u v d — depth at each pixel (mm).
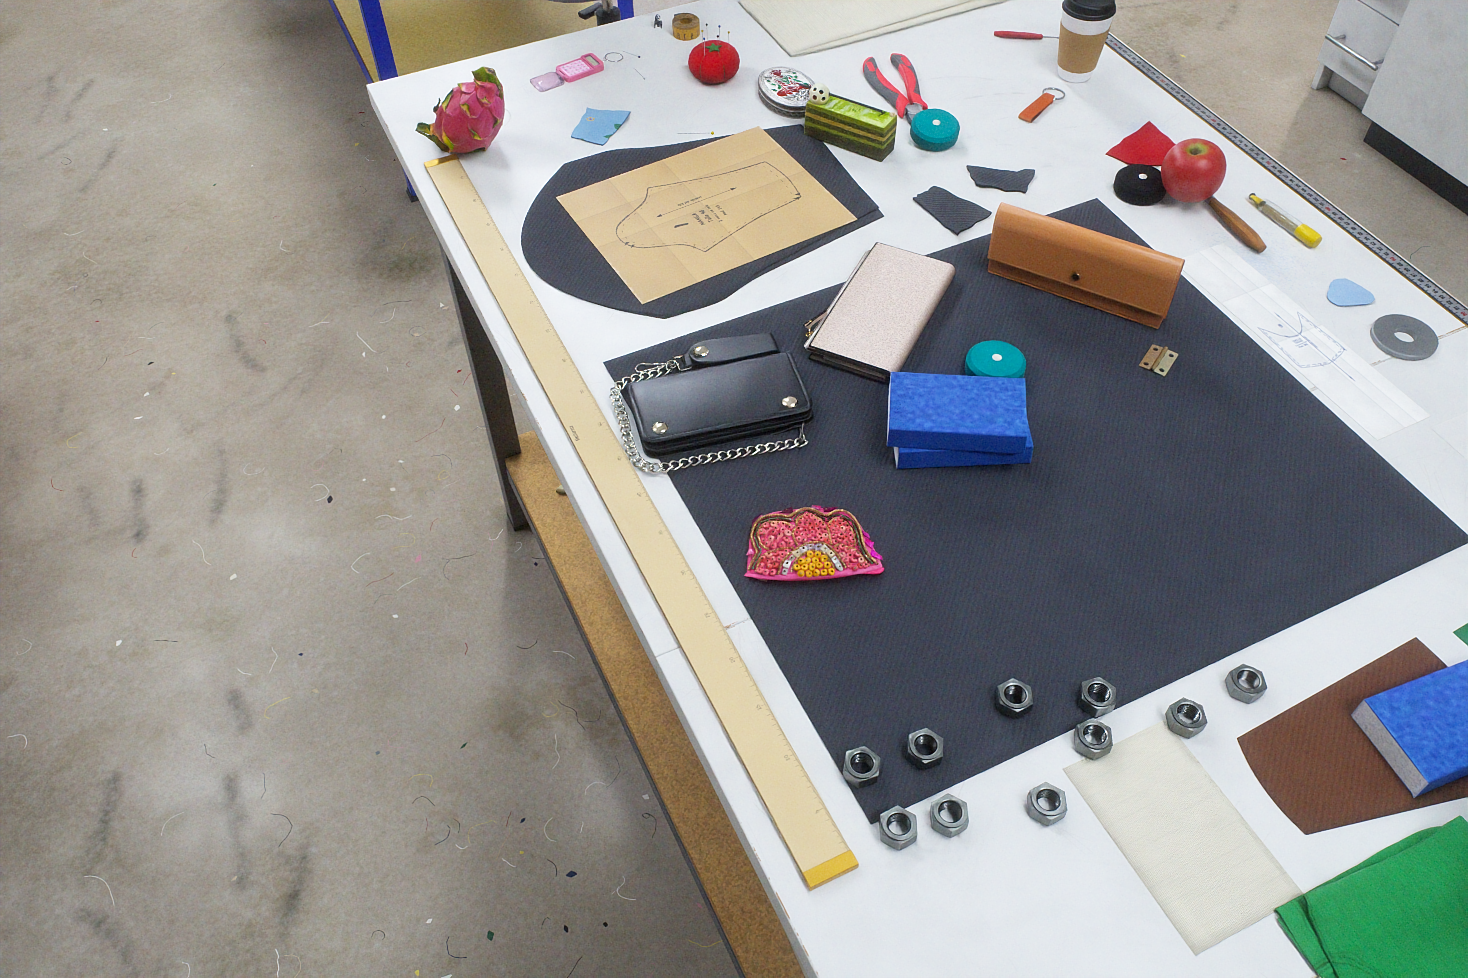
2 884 1831
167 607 2154
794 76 1556
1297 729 968
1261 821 920
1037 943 863
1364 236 1362
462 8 3062
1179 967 851
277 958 1753
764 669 1012
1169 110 1530
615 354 1259
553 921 1782
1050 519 1109
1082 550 1086
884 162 1468
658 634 1036
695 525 1112
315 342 2591
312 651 2090
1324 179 2906
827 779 947
